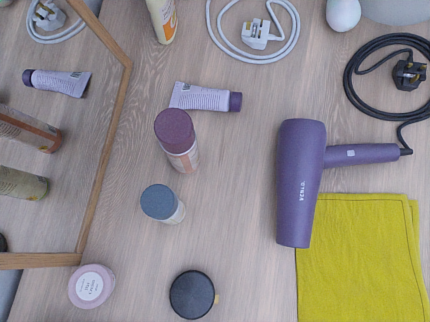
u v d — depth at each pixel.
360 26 0.713
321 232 0.626
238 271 0.613
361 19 0.717
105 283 0.565
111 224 0.628
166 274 0.611
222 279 0.610
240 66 0.694
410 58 0.683
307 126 0.583
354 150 0.614
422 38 0.701
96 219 0.630
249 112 0.674
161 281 0.608
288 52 0.696
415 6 0.668
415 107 0.678
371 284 0.608
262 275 0.612
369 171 0.652
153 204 0.472
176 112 0.462
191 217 0.631
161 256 0.617
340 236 0.624
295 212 0.575
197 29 0.710
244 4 0.723
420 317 0.597
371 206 0.634
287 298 0.604
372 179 0.648
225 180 0.646
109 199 0.637
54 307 0.599
